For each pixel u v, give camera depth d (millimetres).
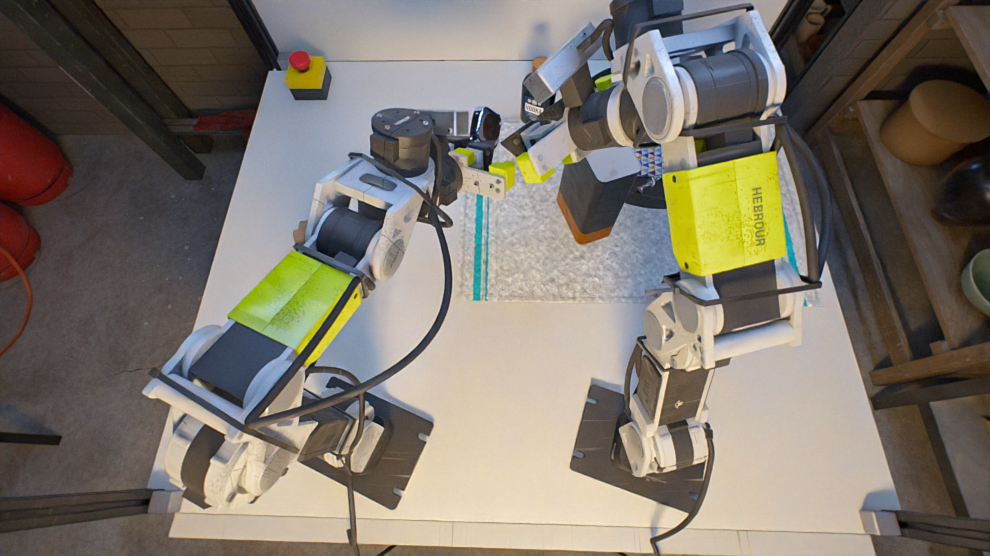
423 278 775
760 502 626
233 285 779
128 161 1956
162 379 308
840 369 695
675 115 297
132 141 2000
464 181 525
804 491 630
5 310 1693
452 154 513
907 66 1606
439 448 665
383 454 655
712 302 316
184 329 1644
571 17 877
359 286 399
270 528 632
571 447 661
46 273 1750
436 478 649
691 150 310
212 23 1496
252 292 360
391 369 326
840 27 1624
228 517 639
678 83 295
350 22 898
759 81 294
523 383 699
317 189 400
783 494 629
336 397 309
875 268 1495
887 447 1424
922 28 1342
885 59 1454
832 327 721
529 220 809
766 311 334
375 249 399
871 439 654
